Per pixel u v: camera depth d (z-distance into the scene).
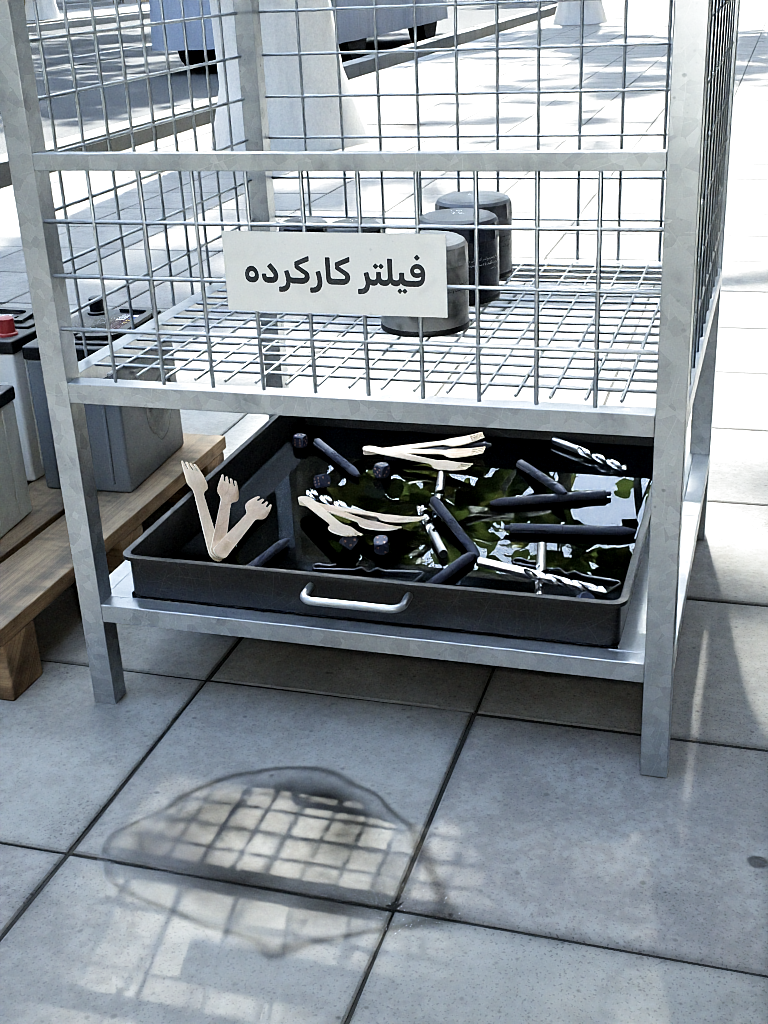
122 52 1.293
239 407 1.156
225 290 1.504
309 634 1.234
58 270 1.171
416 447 1.625
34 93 1.113
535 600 1.162
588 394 1.091
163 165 1.084
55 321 1.176
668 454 1.055
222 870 1.088
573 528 1.380
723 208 1.477
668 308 1.007
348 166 1.037
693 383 1.116
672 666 1.133
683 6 0.918
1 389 1.525
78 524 1.262
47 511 1.604
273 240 1.081
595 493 1.469
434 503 1.440
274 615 1.256
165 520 1.363
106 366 1.244
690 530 1.395
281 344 1.278
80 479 1.240
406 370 1.184
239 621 1.252
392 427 1.717
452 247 1.246
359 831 1.128
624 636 1.187
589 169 0.982
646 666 1.140
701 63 0.929
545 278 1.576
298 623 1.239
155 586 1.290
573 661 1.160
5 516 1.538
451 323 1.272
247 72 1.577
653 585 1.106
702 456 1.595
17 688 1.359
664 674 1.138
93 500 1.265
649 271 1.499
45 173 1.139
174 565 1.265
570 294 1.415
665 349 1.020
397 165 1.024
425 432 1.705
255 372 1.197
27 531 1.549
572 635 1.172
